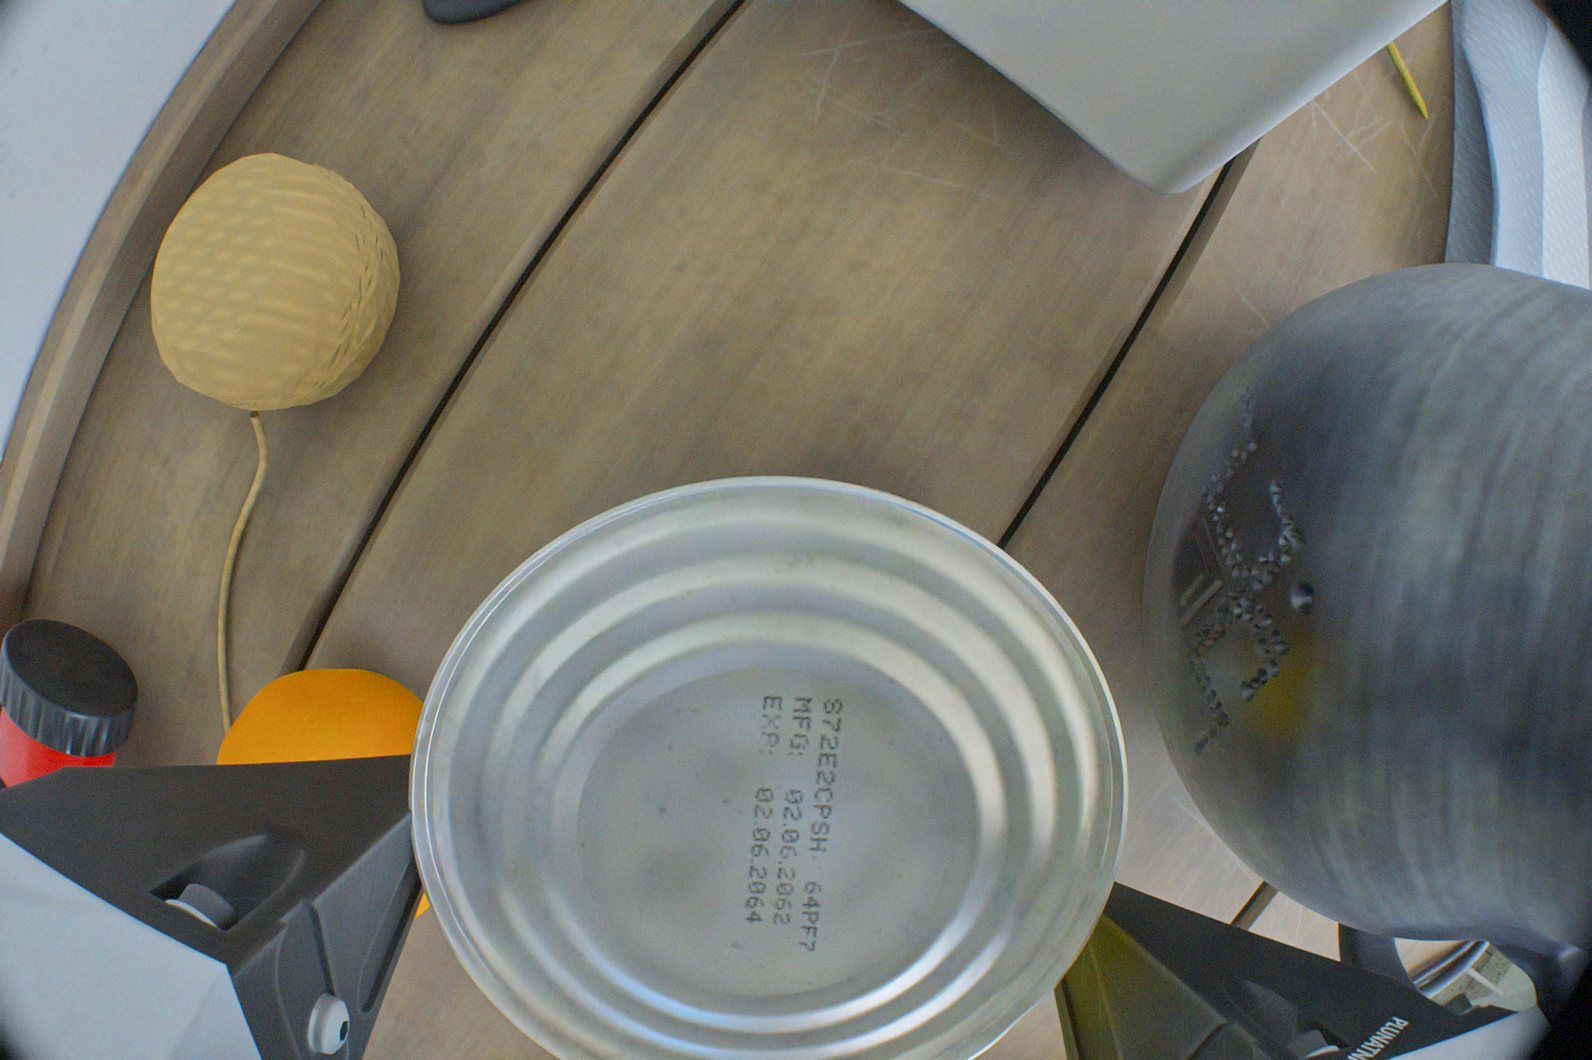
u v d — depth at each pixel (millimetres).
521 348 180
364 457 183
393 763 93
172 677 188
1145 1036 71
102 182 158
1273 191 172
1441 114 167
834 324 177
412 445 185
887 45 174
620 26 176
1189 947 78
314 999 55
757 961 83
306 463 183
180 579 187
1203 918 88
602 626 81
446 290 180
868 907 82
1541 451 67
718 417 179
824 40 174
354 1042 64
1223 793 119
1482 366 79
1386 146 169
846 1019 83
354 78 179
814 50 174
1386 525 86
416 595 184
